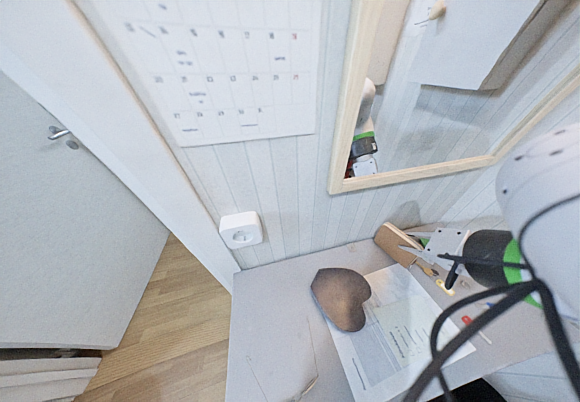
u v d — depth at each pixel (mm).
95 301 930
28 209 766
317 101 243
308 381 329
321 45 202
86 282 905
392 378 333
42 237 787
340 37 202
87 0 149
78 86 169
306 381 329
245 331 387
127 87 179
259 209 360
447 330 389
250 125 239
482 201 520
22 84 170
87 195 982
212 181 285
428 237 404
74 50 155
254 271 494
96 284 946
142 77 180
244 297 441
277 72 206
